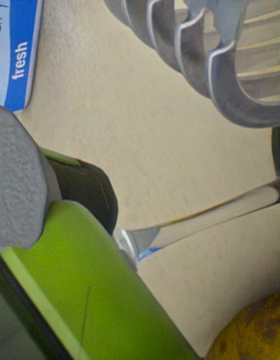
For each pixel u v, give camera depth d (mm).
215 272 385
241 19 161
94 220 66
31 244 61
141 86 403
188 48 179
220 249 378
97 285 61
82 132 464
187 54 180
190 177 385
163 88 387
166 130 393
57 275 60
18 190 62
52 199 65
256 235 353
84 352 59
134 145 420
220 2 164
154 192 414
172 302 424
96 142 453
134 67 404
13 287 60
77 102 461
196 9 171
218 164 365
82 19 436
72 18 444
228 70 173
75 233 62
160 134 398
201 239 389
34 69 497
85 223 63
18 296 60
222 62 170
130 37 401
